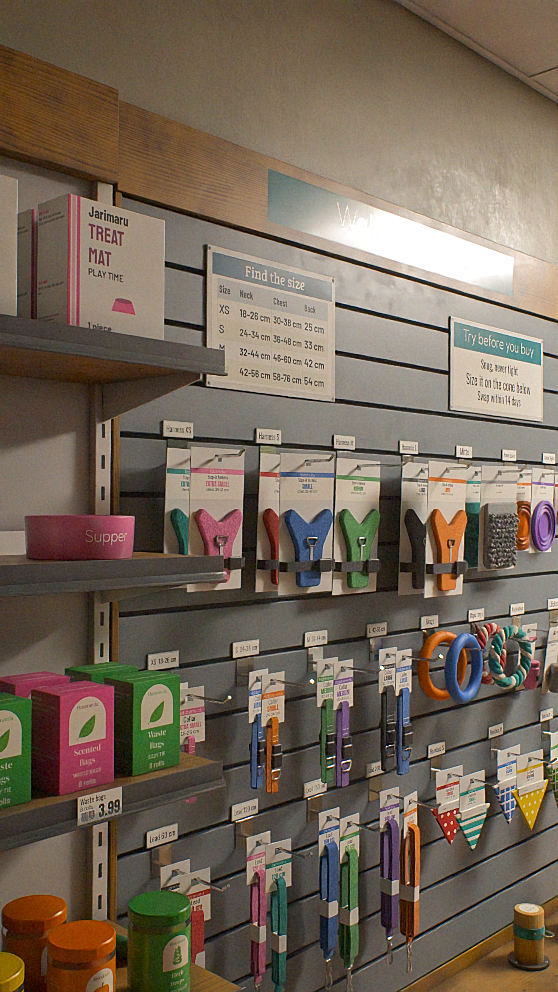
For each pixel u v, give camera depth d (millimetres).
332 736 1899
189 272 1712
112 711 1253
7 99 1393
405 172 2216
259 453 1822
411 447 2167
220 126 1797
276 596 1854
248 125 1850
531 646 2492
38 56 1516
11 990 1088
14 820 1113
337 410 1987
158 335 1326
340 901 1865
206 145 1713
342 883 1864
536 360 2575
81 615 1517
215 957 1735
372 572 2018
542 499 2411
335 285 1984
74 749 1208
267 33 1889
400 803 2138
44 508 1470
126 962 1387
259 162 1809
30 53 1505
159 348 1271
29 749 1169
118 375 1422
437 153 2310
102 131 1514
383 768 2050
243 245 1794
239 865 1780
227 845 1758
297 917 1893
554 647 2439
